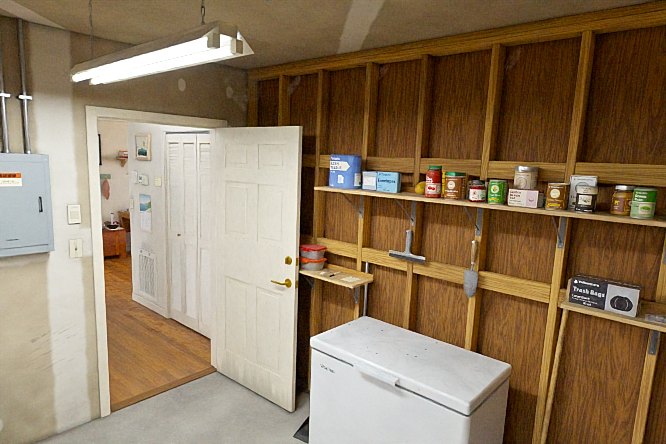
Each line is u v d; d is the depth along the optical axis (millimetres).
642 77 1866
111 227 7215
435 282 2627
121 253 7344
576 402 2161
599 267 2040
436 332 2654
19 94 2393
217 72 3288
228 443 2751
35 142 2478
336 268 3020
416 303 2717
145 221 4921
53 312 2666
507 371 2086
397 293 2820
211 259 3614
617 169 1882
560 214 1793
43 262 2589
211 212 3549
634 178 1845
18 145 2420
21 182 2371
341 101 2983
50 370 2697
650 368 1868
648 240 1905
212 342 3724
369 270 2957
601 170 1922
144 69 1760
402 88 2655
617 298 1761
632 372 1991
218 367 3623
